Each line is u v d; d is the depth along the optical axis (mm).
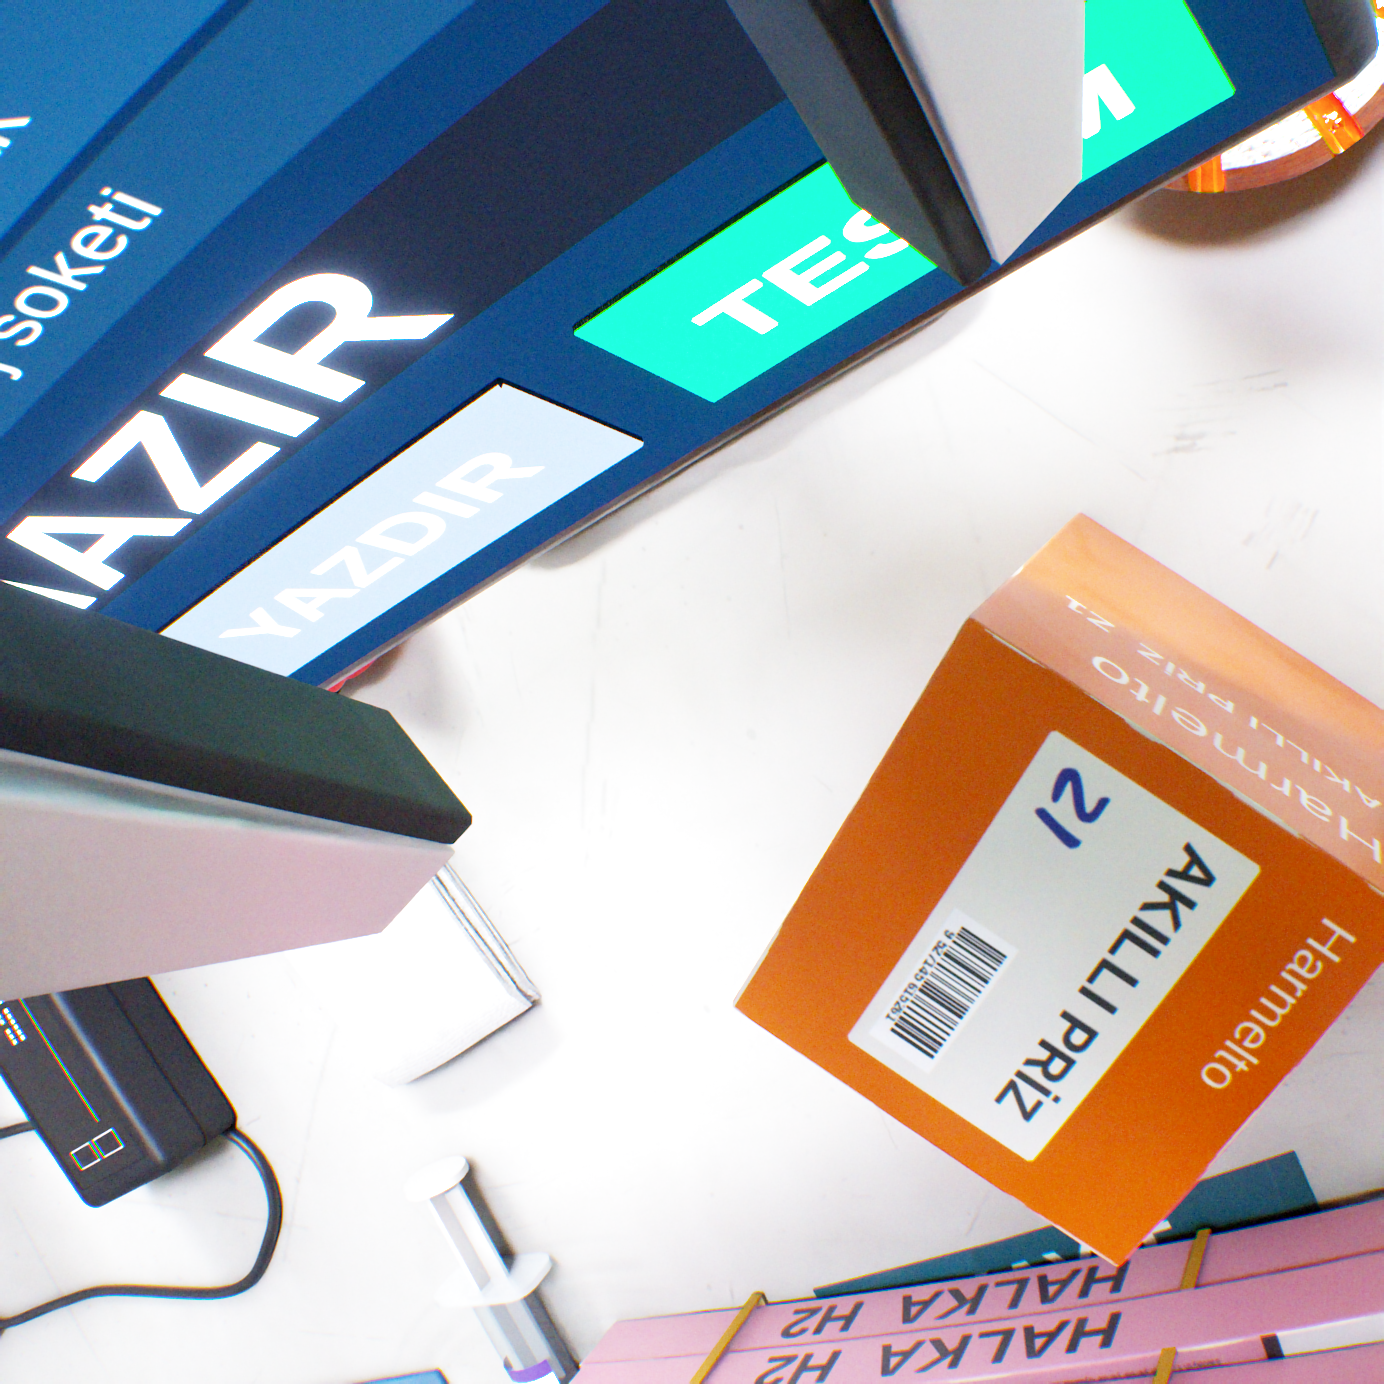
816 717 298
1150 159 147
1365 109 202
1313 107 209
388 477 165
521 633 322
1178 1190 195
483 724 332
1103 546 250
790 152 132
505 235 132
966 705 190
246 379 141
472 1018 341
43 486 146
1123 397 256
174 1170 427
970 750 191
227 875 59
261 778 58
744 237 141
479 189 125
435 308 139
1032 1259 310
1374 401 237
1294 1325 239
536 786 331
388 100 112
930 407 271
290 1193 406
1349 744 220
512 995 338
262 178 116
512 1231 373
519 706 327
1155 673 202
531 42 110
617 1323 364
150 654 58
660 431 175
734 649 302
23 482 145
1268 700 218
